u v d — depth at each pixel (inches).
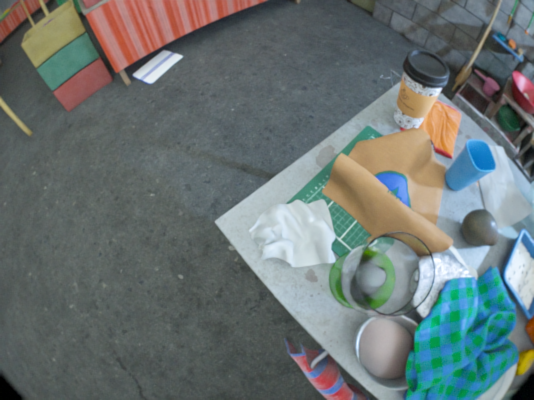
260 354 36.62
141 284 42.85
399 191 15.40
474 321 10.97
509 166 16.91
